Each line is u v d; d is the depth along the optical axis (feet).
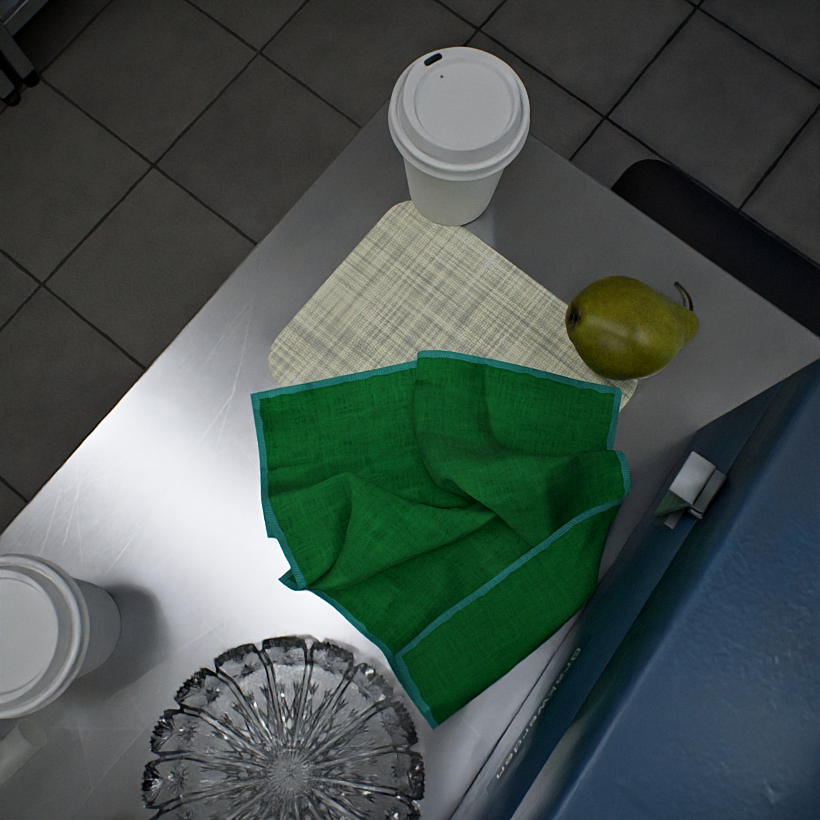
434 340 1.778
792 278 3.146
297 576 1.606
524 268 1.815
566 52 5.086
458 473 1.574
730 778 1.046
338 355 1.773
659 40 5.098
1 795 1.606
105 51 5.109
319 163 4.949
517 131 1.555
